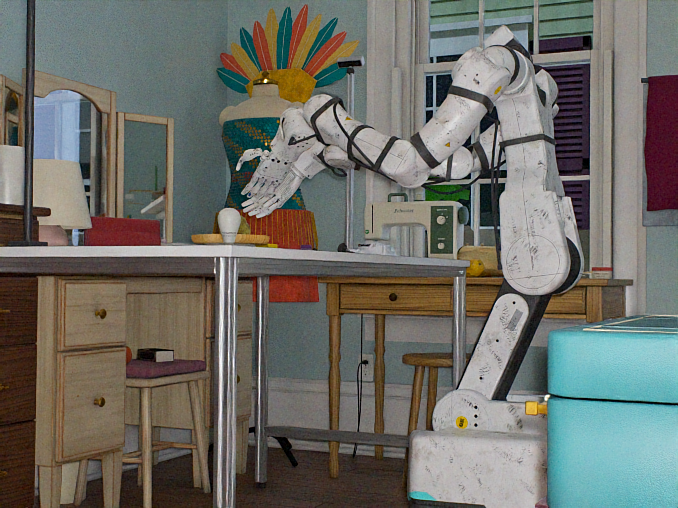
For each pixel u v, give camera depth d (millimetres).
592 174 4077
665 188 3740
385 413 4327
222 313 2034
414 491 2356
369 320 4370
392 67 4353
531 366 4099
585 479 1022
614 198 3965
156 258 2093
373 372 4374
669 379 991
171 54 4299
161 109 4232
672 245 3890
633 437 1004
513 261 2452
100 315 3052
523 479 2279
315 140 2583
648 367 1000
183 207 4378
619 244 3954
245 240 2766
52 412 2927
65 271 2187
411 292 3721
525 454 2290
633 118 3945
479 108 2320
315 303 4496
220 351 2029
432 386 3837
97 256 2142
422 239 4366
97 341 3076
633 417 1004
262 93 4239
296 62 4385
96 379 3071
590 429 1021
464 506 2318
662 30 3923
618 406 1010
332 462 3838
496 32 2520
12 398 2751
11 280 2751
